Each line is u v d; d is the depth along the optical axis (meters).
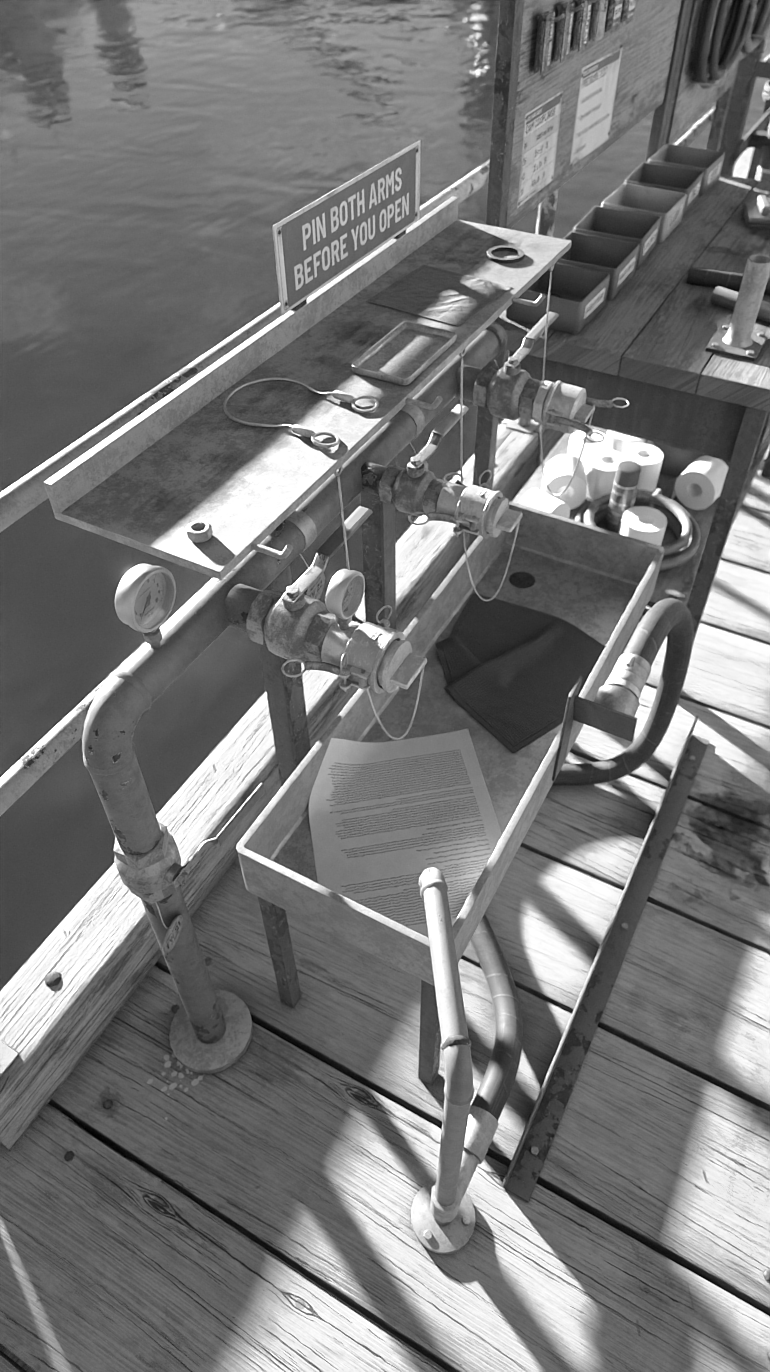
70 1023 1.640
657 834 2.066
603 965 1.844
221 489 1.051
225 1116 1.651
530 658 1.819
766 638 2.525
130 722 1.104
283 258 1.221
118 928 1.750
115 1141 1.624
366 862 1.498
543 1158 1.592
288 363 1.266
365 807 1.576
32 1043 1.595
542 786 1.523
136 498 1.039
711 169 2.460
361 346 1.301
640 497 2.462
